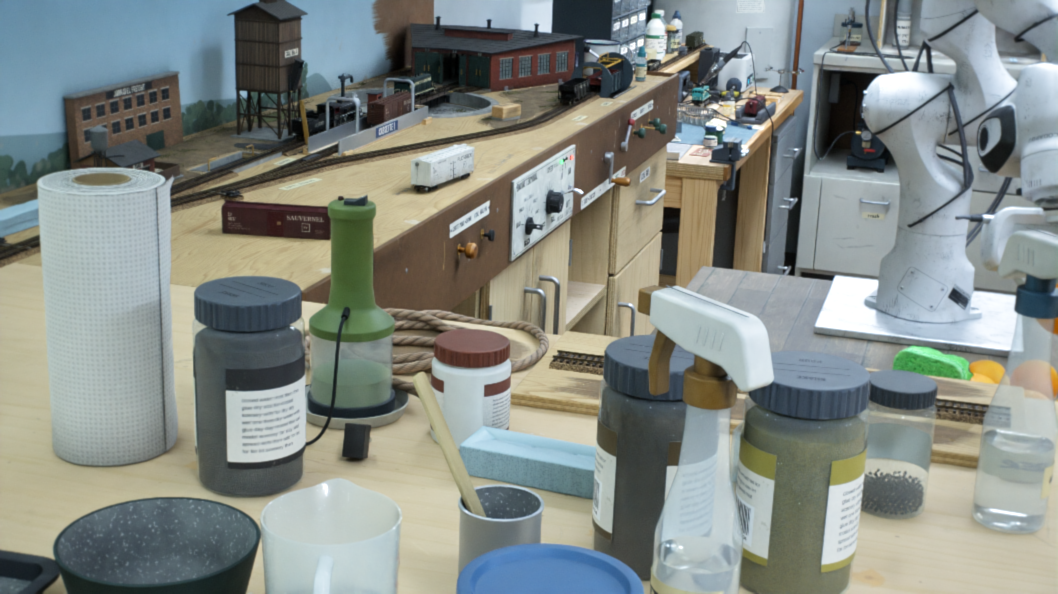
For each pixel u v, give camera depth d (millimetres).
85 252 1145
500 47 3196
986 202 5260
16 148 2115
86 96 2233
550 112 2908
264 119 2735
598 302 3198
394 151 2467
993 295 2543
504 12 4160
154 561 980
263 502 1146
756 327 874
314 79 3020
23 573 987
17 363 1426
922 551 1107
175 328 1548
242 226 1927
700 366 893
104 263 1150
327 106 2489
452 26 3347
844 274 5499
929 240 2353
